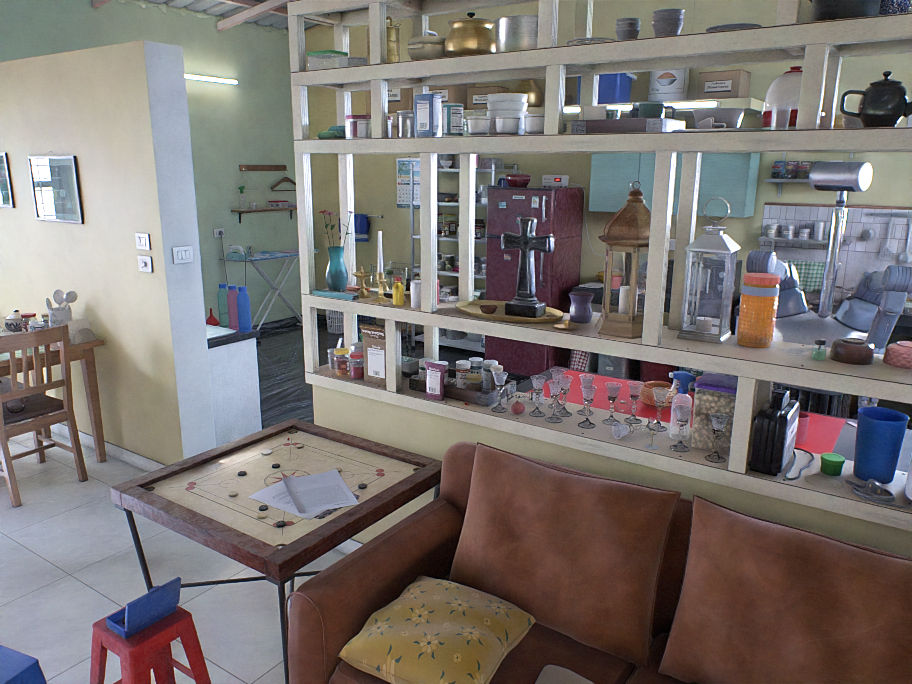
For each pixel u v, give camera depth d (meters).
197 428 3.996
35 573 3.133
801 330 2.923
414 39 2.566
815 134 1.850
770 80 5.072
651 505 1.985
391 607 1.964
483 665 1.787
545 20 2.203
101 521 3.592
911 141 1.736
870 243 4.918
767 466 2.095
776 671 1.711
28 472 4.154
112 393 4.244
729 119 2.104
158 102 3.517
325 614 1.965
